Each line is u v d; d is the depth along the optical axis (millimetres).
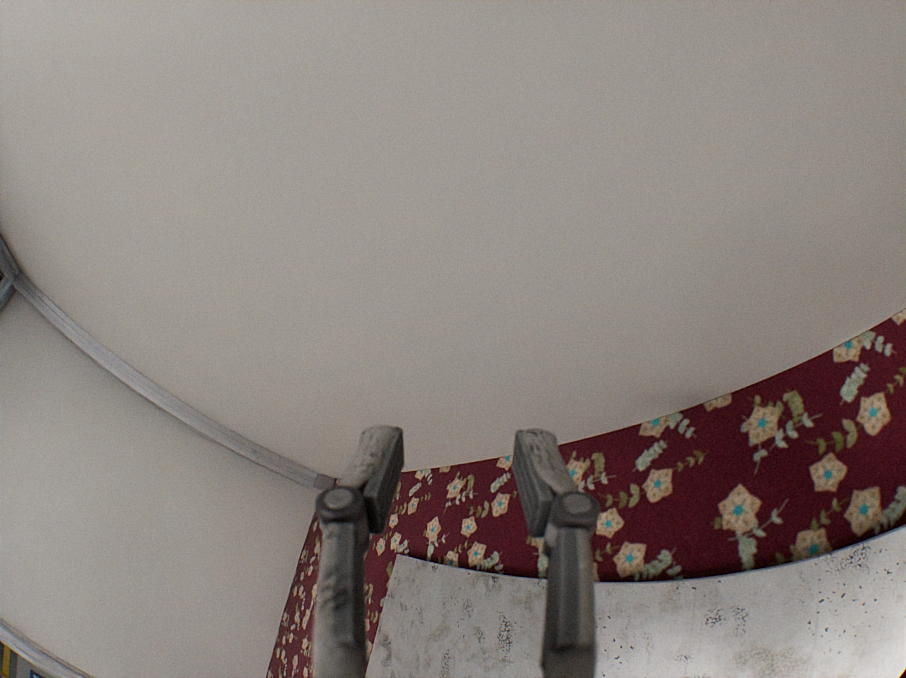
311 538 687
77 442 440
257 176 150
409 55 98
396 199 151
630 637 148
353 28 91
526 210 142
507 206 143
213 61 99
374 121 122
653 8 65
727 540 152
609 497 250
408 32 91
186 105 117
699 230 124
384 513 85
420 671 243
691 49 71
